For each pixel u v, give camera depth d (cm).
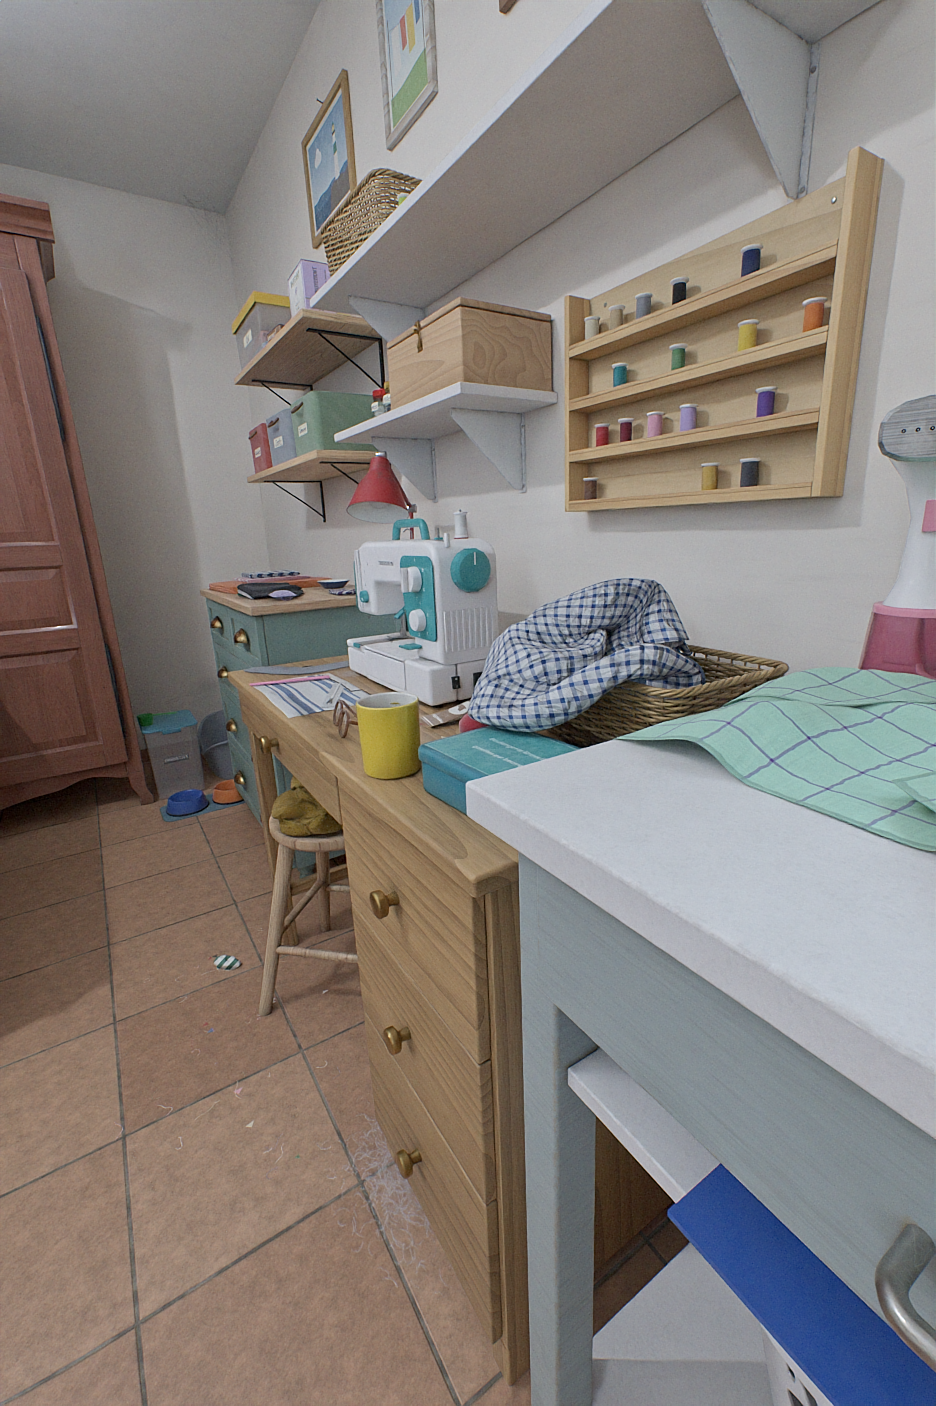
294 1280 90.1
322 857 155.5
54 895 190.7
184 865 205.5
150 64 186.2
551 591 128.9
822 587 81.3
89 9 165.4
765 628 89.3
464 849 60.3
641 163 92.7
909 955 24.8
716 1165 39.2
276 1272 91.1
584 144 87.7
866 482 74.5
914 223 66.2
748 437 84.1
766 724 45.1
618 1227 84.8
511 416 125.1
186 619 299.0
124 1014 141.6
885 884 29.7
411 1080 83.9
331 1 161.4
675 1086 33.1
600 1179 79.7
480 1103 65.3
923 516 60.5
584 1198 51.9
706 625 97.9
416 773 79.7
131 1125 114.7
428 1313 85.8
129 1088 122.4
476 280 131.1
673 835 35.1
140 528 280.4
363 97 156.5
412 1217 97.6
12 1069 128.1
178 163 235.1
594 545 115.8
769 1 64.8
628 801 39.6
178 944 165.4
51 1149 110.9
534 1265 55.5
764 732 44.7
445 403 113.5
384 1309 86.4
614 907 32.1
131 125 213.1
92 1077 125.3
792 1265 33.3
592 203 101.7
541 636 79.6
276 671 140.7
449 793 68.8
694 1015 30.9
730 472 88.7
